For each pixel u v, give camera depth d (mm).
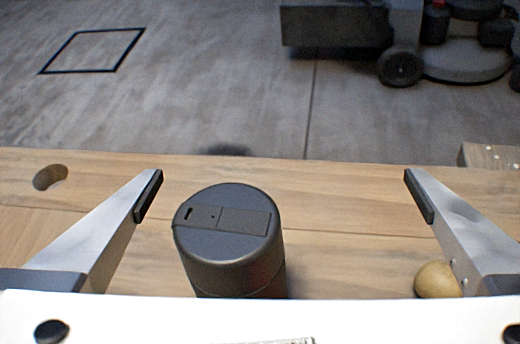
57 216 533
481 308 75
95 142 1799
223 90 1966
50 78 2229
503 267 101
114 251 123
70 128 1890
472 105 1727
